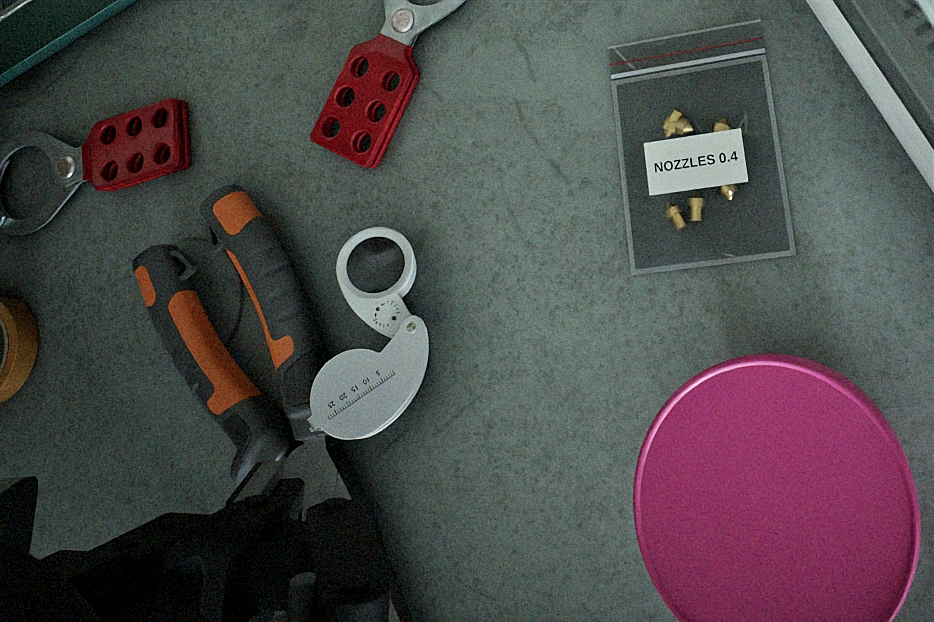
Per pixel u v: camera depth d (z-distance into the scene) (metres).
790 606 0.244
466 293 0.391
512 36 0.416
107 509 0.411
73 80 0.477
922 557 0.322
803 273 0.357
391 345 0.365
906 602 0.320
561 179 0.393
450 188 0.405
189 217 0.437
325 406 0.351
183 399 0.414
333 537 0.183
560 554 0.355
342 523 0.191
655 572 0.255
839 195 0.360
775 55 0.381
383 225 0.409
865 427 0.250
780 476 0.253
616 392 0.364
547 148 0.398
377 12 0.438
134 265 0.412
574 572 0.352
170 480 0.406
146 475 0.410
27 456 0.429
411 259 0.382
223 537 0.183
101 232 0.449
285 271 0.399
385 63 0.419
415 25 0.423
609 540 0.351
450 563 0.365
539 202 0.393
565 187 0.391
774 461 0.254
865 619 0.239
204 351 0.395
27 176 0.469
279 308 0.390
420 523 0.372
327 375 0.356
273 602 0.193
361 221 0.413
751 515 0.252
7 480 0.225
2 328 0.435
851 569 0.243
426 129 0.416
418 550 0.370
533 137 0.401
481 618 0.357
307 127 0.432
